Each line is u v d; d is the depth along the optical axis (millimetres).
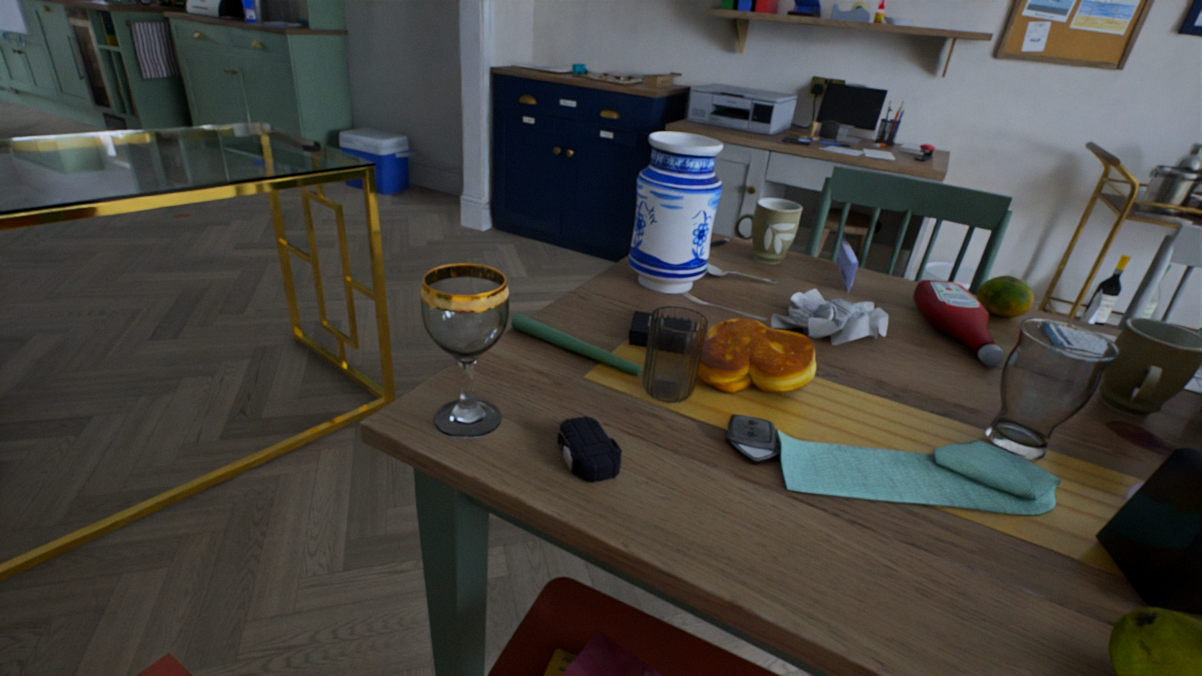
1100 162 2391
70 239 2850
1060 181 2474
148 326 2220
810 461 641
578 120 2931
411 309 2515
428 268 2905
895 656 452
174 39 4133
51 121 4868
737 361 734
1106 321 2574
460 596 770
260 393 1919
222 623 1229
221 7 3962
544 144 3082
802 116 2843
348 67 4063
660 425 682
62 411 1763
